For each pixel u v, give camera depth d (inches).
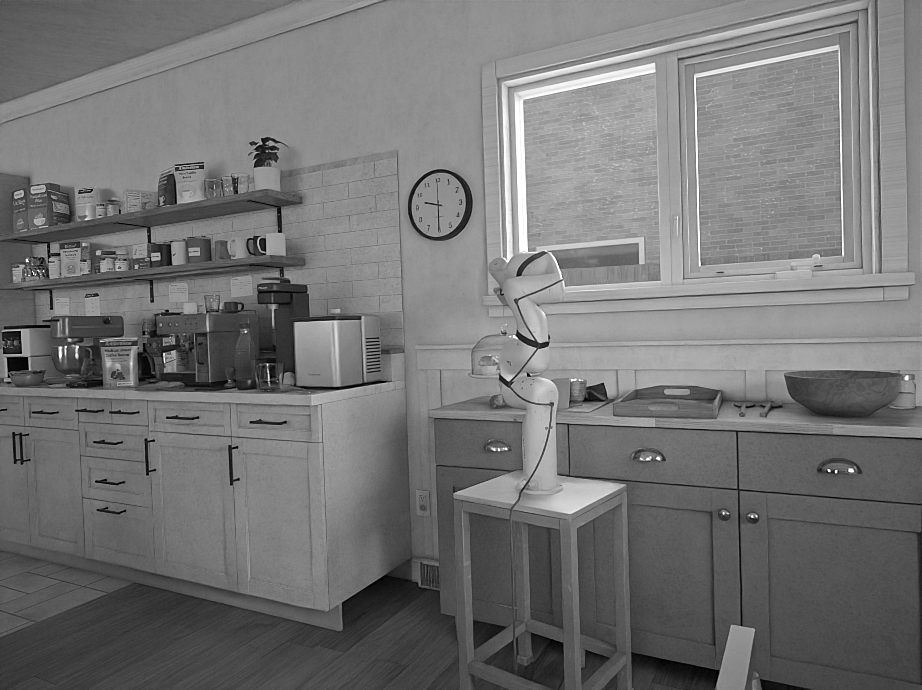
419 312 110.54
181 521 106.19
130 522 112.37
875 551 65.80
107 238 148.52
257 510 98.08
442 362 108.31
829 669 67.86
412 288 111.02
